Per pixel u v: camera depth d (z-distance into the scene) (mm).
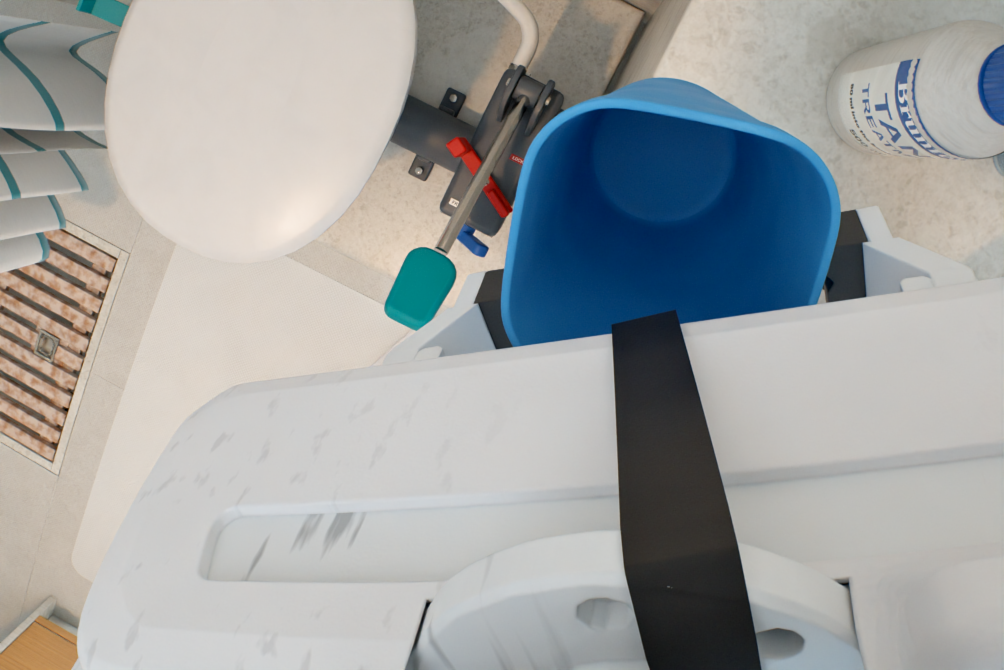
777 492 100
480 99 1185
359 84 823
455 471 119
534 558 84
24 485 1498
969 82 330
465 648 91
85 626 114
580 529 105
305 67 821
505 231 1226
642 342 128
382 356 1371
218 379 1414
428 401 137
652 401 107
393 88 825
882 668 72
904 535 88
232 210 860
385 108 830
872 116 417
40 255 1091
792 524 95
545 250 193
